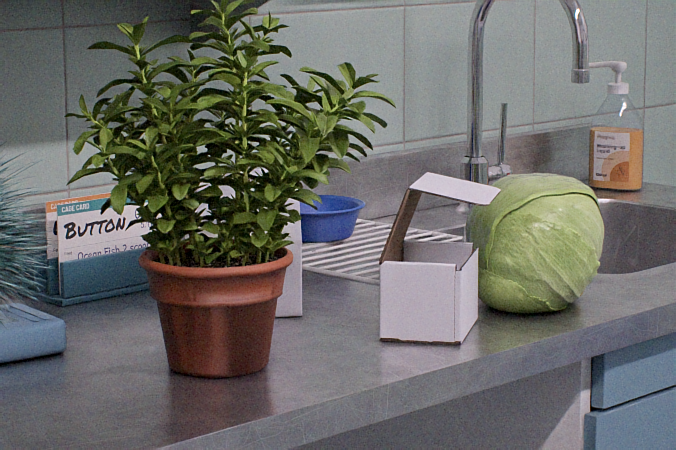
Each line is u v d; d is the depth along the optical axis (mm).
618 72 2640
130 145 1599
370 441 2124
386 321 1731
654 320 1882
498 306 1849
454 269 1705
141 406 1515
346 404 1549
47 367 1645
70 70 2052
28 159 2026
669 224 2509
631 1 2832
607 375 1870
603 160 2649
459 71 2550
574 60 2301
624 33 2829
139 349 1711
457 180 1793
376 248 2216
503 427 1960
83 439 1421
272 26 1577
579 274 1819
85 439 1421
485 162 2457
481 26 2423
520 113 2665
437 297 1714
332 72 2363
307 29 2319
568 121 2754
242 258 1640
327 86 1606
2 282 1393
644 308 1877
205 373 1598
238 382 1590
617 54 2823
